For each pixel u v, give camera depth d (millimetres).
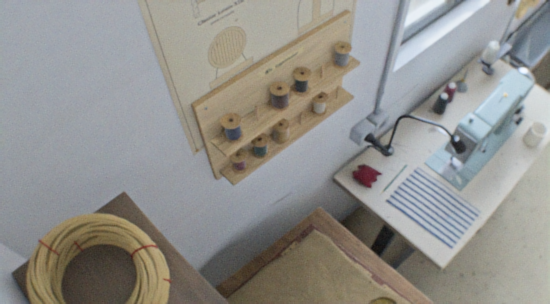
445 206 1547
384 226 1734
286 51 875
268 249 1403
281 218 1642
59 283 596
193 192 1053
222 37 742
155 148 833
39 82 546
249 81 862
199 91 804
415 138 1711
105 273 620
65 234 588
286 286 1301
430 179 1610
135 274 619
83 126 662
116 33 584
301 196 1619
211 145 931
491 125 1419
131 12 576
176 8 625
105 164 762
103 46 584
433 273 2152
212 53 755
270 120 932
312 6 850
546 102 1789
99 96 644
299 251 1357
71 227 587
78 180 738
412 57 1427
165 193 970
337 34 960
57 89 577
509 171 1611
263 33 810
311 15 870
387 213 1547
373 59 1222
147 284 544
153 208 978
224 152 895
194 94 800
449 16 1542
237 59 814
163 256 616
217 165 1007
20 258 739
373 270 1348
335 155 1560
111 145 740
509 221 2276
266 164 1222
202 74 776
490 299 2045
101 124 688
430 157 1655
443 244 1470
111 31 575
